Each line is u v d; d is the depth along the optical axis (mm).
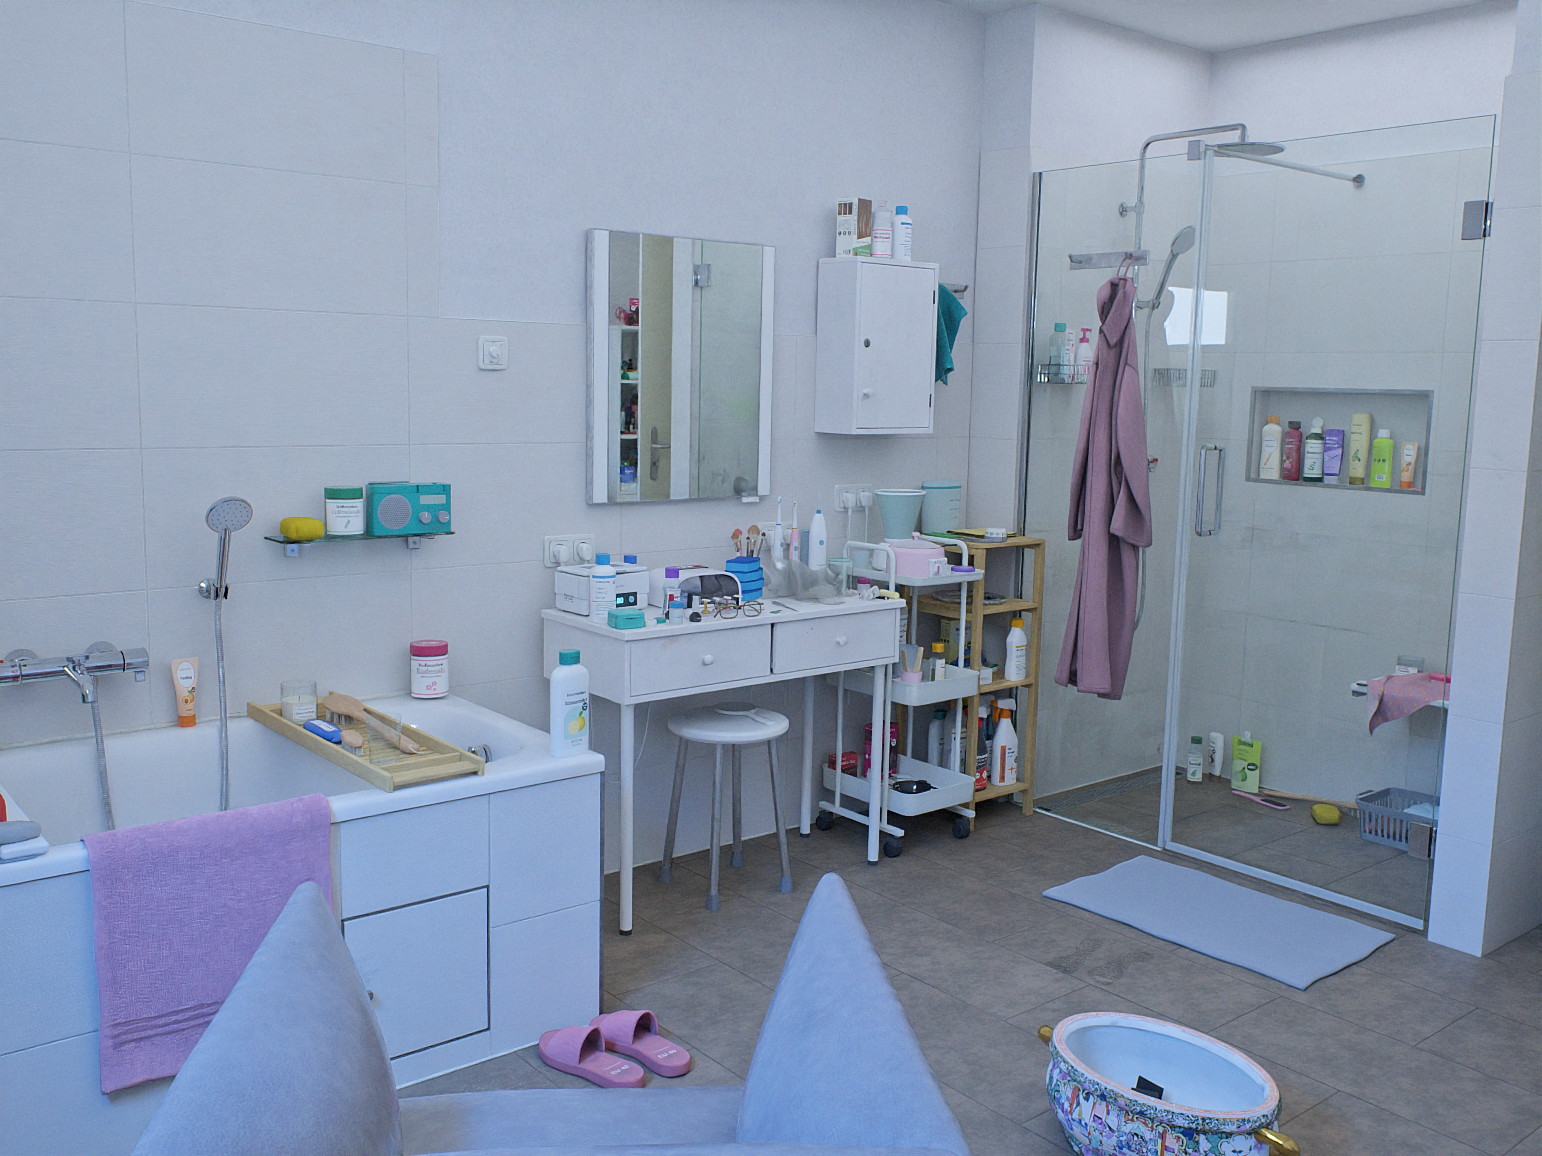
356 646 3269
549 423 3528
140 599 2947
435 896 2644
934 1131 1182
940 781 4223
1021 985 3157
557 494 3568
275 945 1524
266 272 3035
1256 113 4688
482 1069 2722
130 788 2896
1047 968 3252
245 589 3087
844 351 3972
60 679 2786
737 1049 2826
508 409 3450
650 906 3578
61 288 2782
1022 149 4279
